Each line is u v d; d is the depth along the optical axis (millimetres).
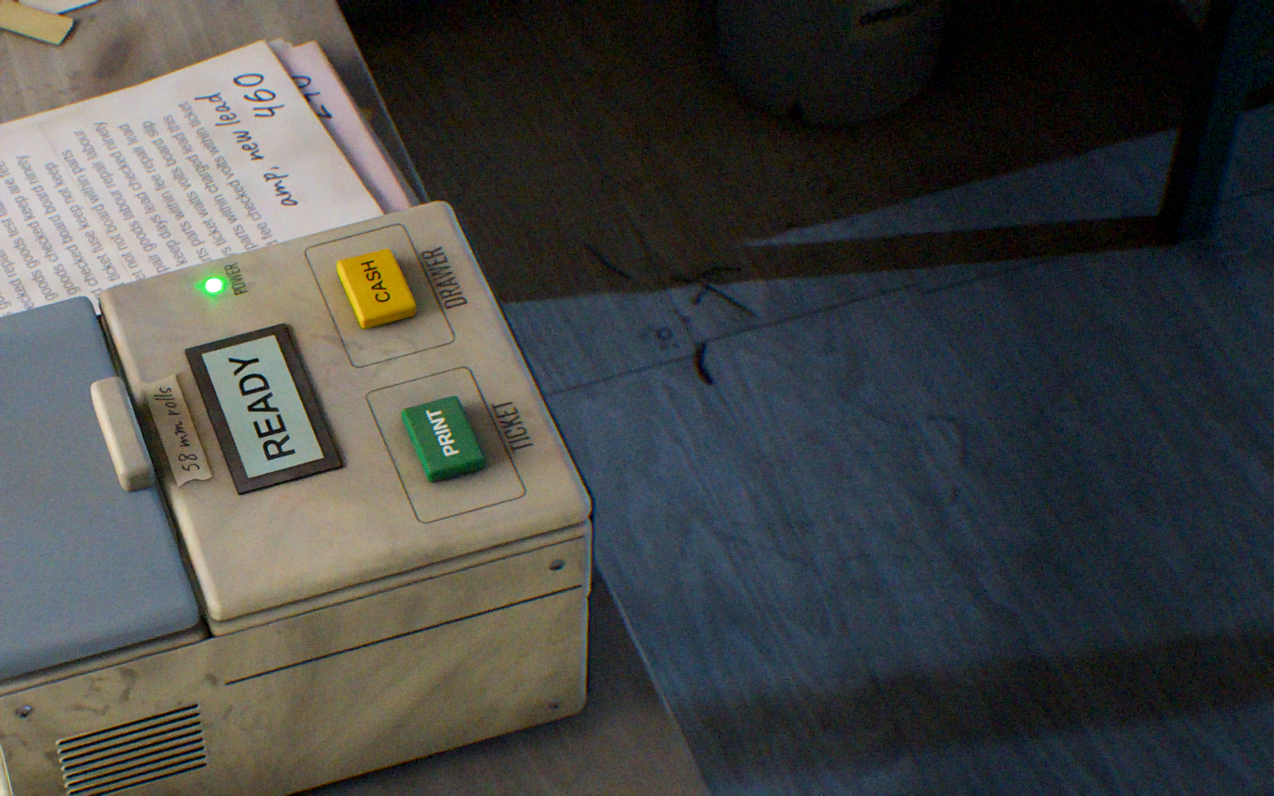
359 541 958
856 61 2493
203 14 1318
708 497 2315
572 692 1035
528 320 2452
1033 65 2582
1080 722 2150
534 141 2584
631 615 2251
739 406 2371
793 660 2210
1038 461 2305
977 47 2603
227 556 959
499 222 2527
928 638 2210
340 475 976
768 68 2535
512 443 977
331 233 1047
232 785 1023
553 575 981
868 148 2538
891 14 2451
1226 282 2402
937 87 2576
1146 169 2490
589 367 2413
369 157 1223
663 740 1049
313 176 1216
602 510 2318
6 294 1191
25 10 1329
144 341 1023
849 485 2309
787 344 2407
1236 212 2449
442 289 1024
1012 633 2205
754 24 2507
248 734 1003
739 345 2412
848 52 2483
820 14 2452
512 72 2642
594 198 2533
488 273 2490
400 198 1206
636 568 2279
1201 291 2398
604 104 2605
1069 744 2139
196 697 979
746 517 2299
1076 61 2580
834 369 2385
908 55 2508
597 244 2499
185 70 1265
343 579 954
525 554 968
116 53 1307
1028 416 2334
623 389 2394
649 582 2269
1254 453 2289
